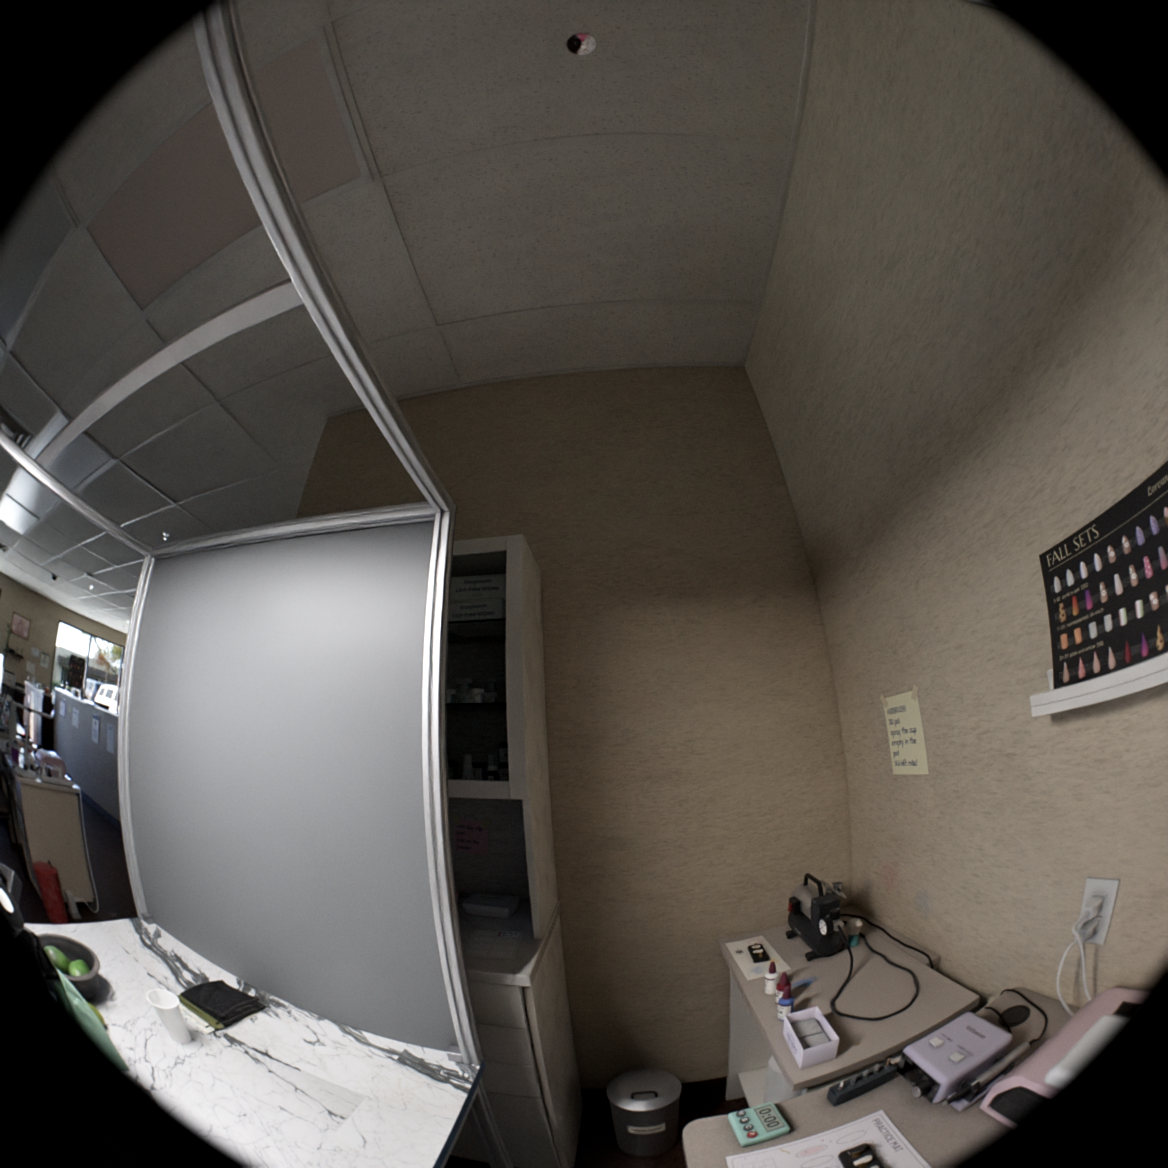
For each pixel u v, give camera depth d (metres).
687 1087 0.602
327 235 0.847
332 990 0.417
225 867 0.493
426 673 0.639
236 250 0.747
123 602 3.491
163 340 0.903
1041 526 0.386
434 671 0.641
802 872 0.900
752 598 1.208
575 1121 0.454
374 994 0.429
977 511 0.526
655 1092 0.471
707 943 0.842
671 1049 0.688
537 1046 0.470
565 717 1.109
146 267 0.582
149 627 0.685
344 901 0.505
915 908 0.567
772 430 1.407
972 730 0.533
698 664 1.146
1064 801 0.286
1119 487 0.230
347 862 0.535
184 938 0.381
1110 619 0.241
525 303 1.261
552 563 1.280
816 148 0.619
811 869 0.900
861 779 0.910
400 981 0.449
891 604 0.815
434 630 0.673
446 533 0.734
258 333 1.093
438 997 0.442
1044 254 0.226
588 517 1.334
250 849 0.520
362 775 0.598
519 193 0.874
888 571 0.821
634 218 0.980
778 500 1.328
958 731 0.571
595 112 0.648
